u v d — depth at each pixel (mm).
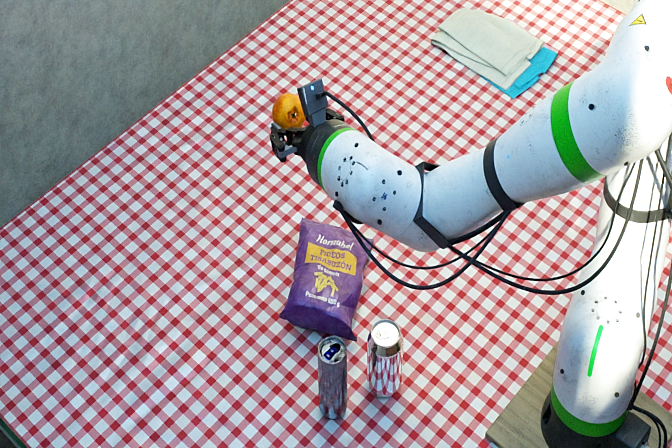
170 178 2373
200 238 2265
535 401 1992
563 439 1899
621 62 1516
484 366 2057
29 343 2103
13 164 2527
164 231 2278
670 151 1761
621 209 1821
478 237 2257
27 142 2535
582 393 1812
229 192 2345
